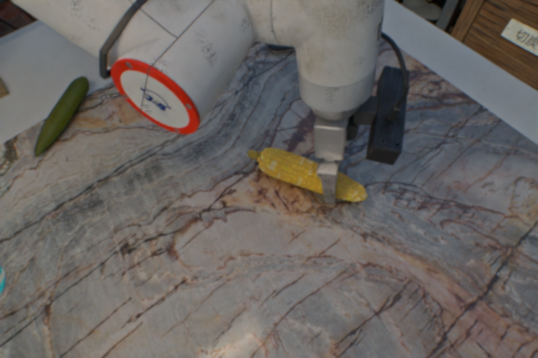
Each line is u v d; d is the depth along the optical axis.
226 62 0.292
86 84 0.665
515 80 0.650
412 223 0.531
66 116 0.636
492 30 1.172
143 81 0.269
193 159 0.608
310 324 0.473
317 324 0.472
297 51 0.334
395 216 0.537
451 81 0.657
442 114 0.621
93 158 0.620
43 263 0.534
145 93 0.283
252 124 0.636
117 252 0.536
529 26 1.080
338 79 0.326
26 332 0.488
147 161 0.611
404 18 0.745
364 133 0.612
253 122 0.638
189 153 0.614
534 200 0.536
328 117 0.387
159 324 0.484
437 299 0.478
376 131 0.365
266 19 0.305
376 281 0.494
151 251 0.534
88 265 0.529
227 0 0.291
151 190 0.583
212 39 0.278
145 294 0.504
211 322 0.481
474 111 0.621
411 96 0.644
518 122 0.606
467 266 0.496
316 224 0.538
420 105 0.633
